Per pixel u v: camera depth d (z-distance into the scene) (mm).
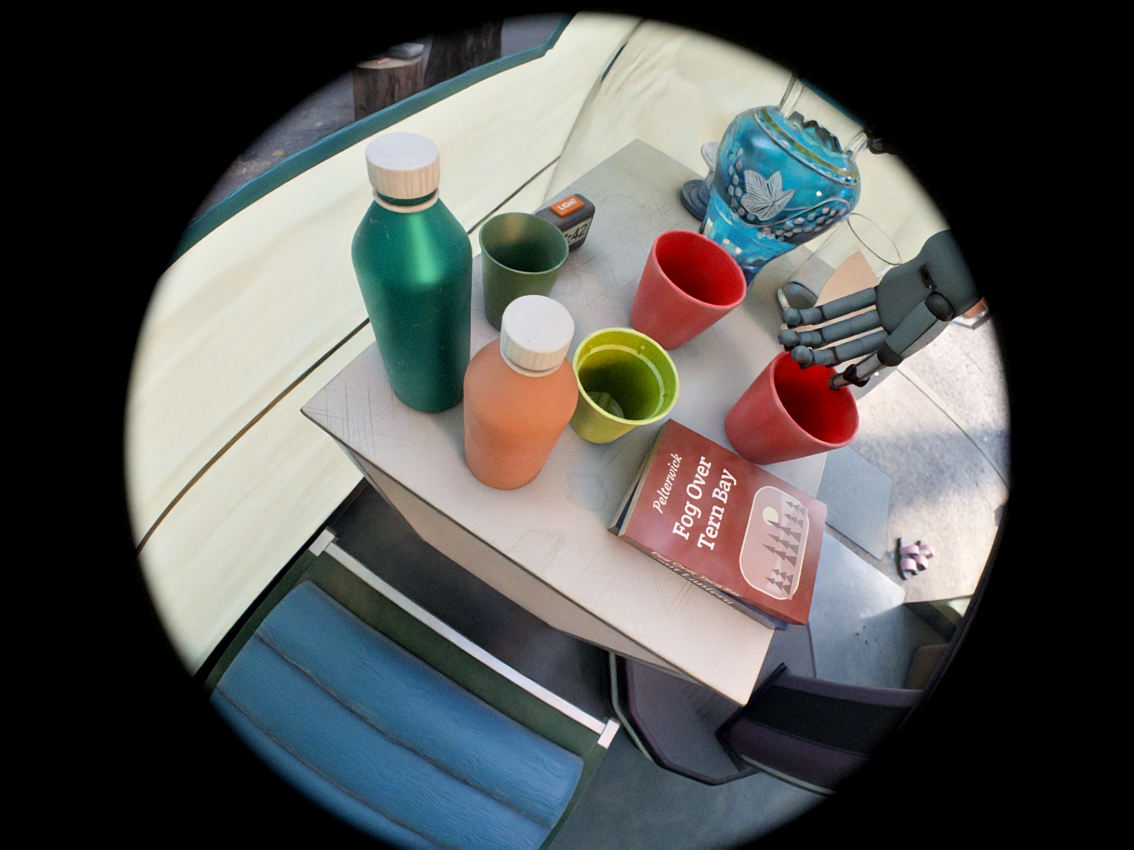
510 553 324
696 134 645
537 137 627
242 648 546
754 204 369
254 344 374
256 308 338
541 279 326
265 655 552
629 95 651
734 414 404
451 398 339
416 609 684
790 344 313
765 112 332
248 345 366
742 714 883
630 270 484
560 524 342
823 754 612
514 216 339
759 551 334
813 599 1349
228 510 550
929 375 2116
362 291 222
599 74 638
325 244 360
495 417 216
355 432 329
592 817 940
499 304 359
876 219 592
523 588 563
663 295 367
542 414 217
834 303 321
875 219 593
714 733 868
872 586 1434
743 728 834
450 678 653
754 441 379
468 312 263
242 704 512
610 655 965
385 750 547
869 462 1676
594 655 1112
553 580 323
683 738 850
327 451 749
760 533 341
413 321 231
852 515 1536
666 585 345
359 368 351
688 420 418
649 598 337
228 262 263
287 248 315
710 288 424
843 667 1276
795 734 713
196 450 395
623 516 336
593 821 936
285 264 329
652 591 340
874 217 592
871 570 1461
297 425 579
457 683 653
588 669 1094
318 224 327
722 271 405
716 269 409
